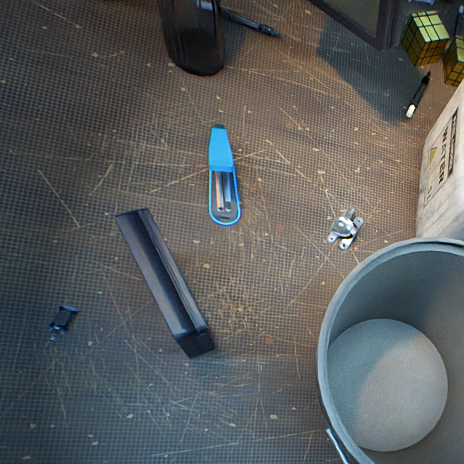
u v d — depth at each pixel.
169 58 0.622
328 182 0.690
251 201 0.636
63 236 0.535
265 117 0.666
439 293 0.591
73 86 0.566
